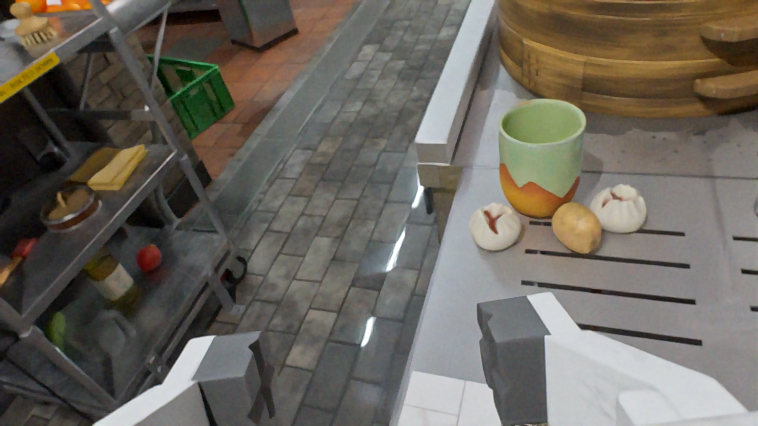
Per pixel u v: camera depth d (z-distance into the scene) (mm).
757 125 598
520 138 557
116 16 1201
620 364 74
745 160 561
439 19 3059
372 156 2154
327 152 2239
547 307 93
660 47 583
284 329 1571
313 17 3458
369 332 1508
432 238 1741
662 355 417
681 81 602
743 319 427
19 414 1519
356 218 1889
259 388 98
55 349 1084
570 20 620
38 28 1064
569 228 486
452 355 452
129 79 1784
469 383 428
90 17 1147
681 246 493
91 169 1343
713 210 518
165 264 1589
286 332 1565
